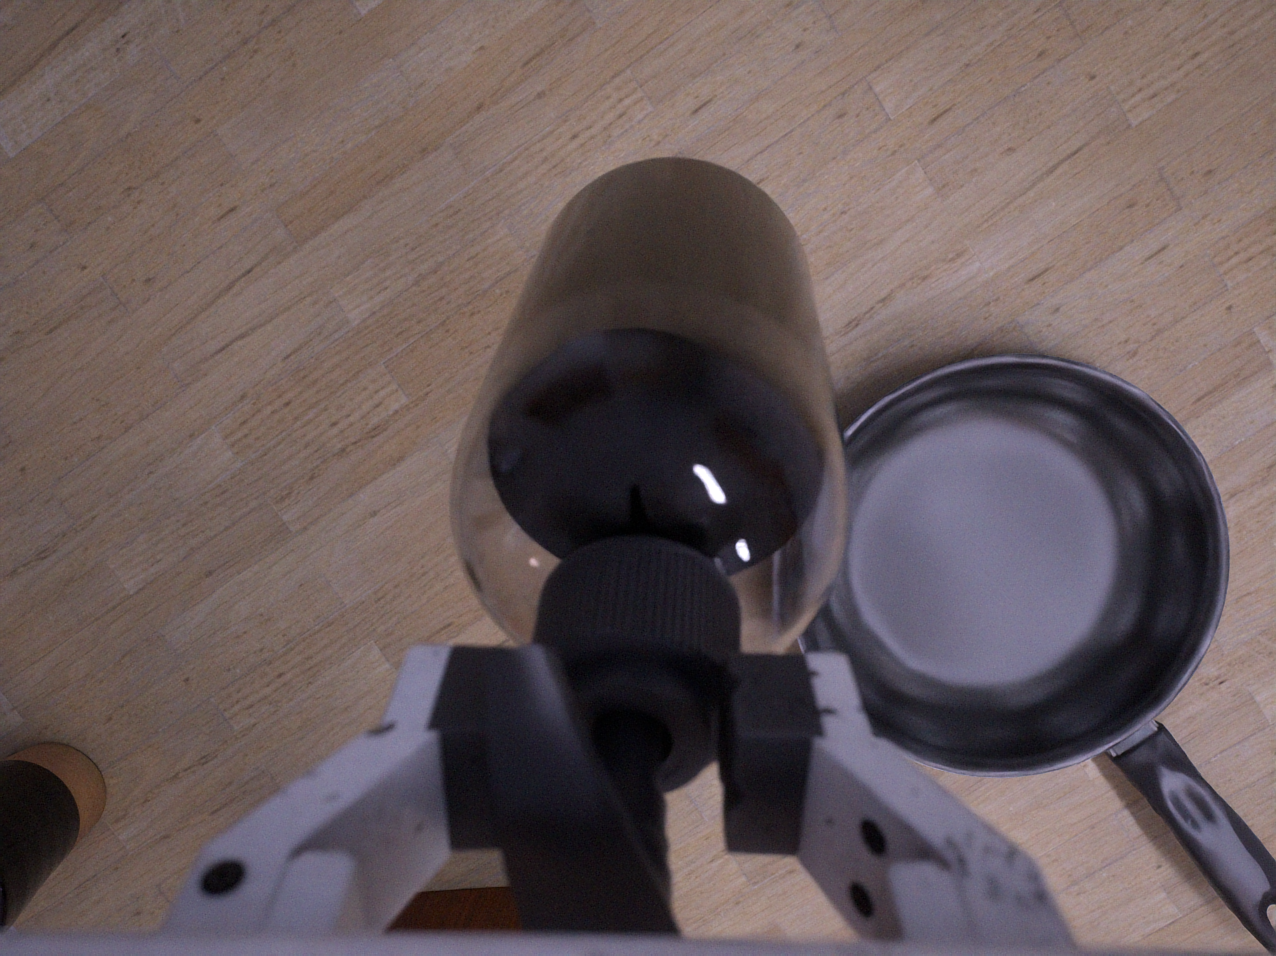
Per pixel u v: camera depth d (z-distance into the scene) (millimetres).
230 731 514
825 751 99
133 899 531
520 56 459
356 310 479
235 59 463
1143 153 457
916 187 462
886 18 451
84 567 503
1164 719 498
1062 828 509
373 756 96
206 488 495
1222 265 464
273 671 509
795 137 460
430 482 491
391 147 467
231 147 469
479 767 103
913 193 463
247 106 466
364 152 468
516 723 83
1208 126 454
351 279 477
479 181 468
